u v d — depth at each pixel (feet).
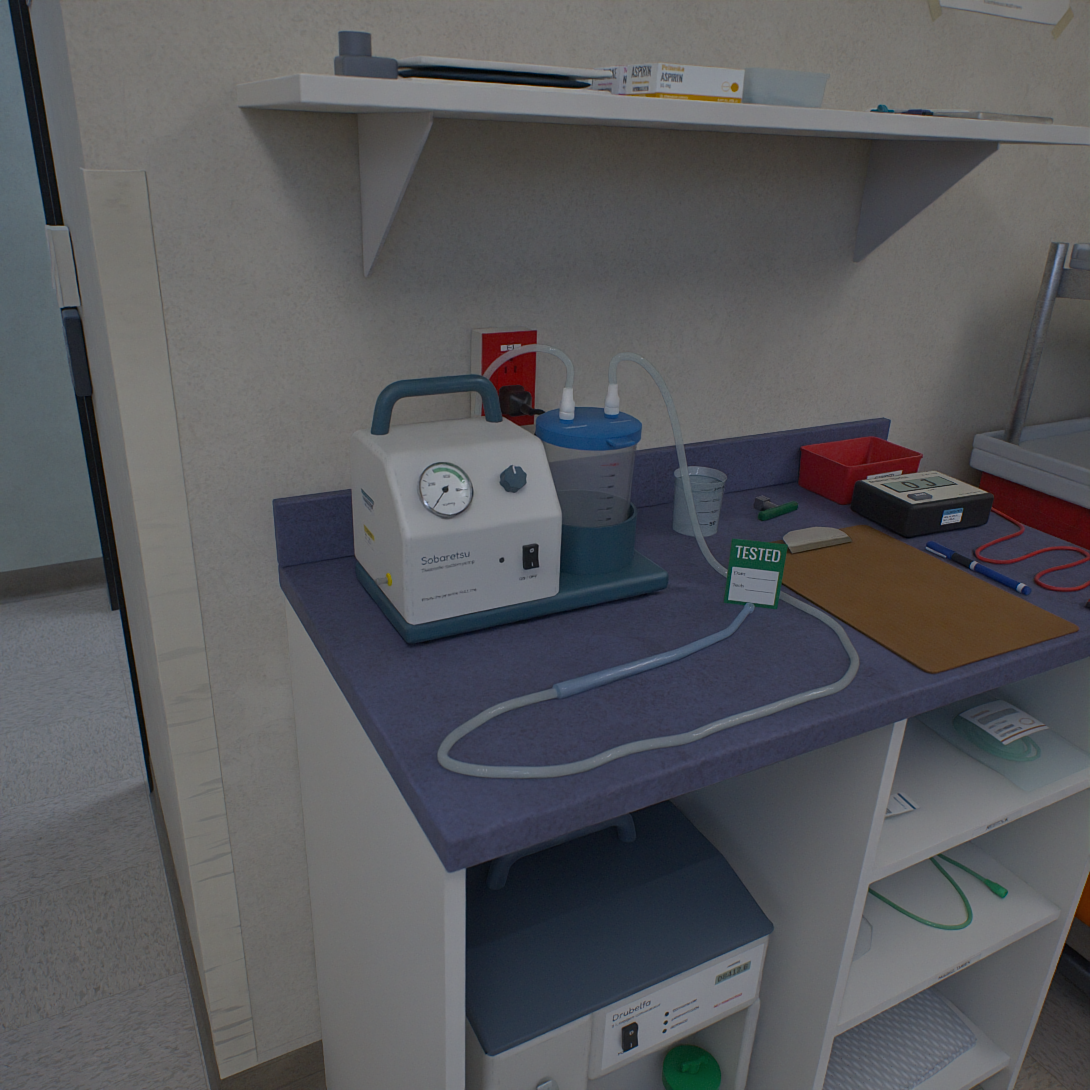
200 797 3.743
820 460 4.365
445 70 2.659
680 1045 3.890
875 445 4.676
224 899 3.983
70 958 5.371
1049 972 4.361
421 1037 2.740
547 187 3.483
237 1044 4.321
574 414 3.313
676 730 2.595
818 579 3.526
